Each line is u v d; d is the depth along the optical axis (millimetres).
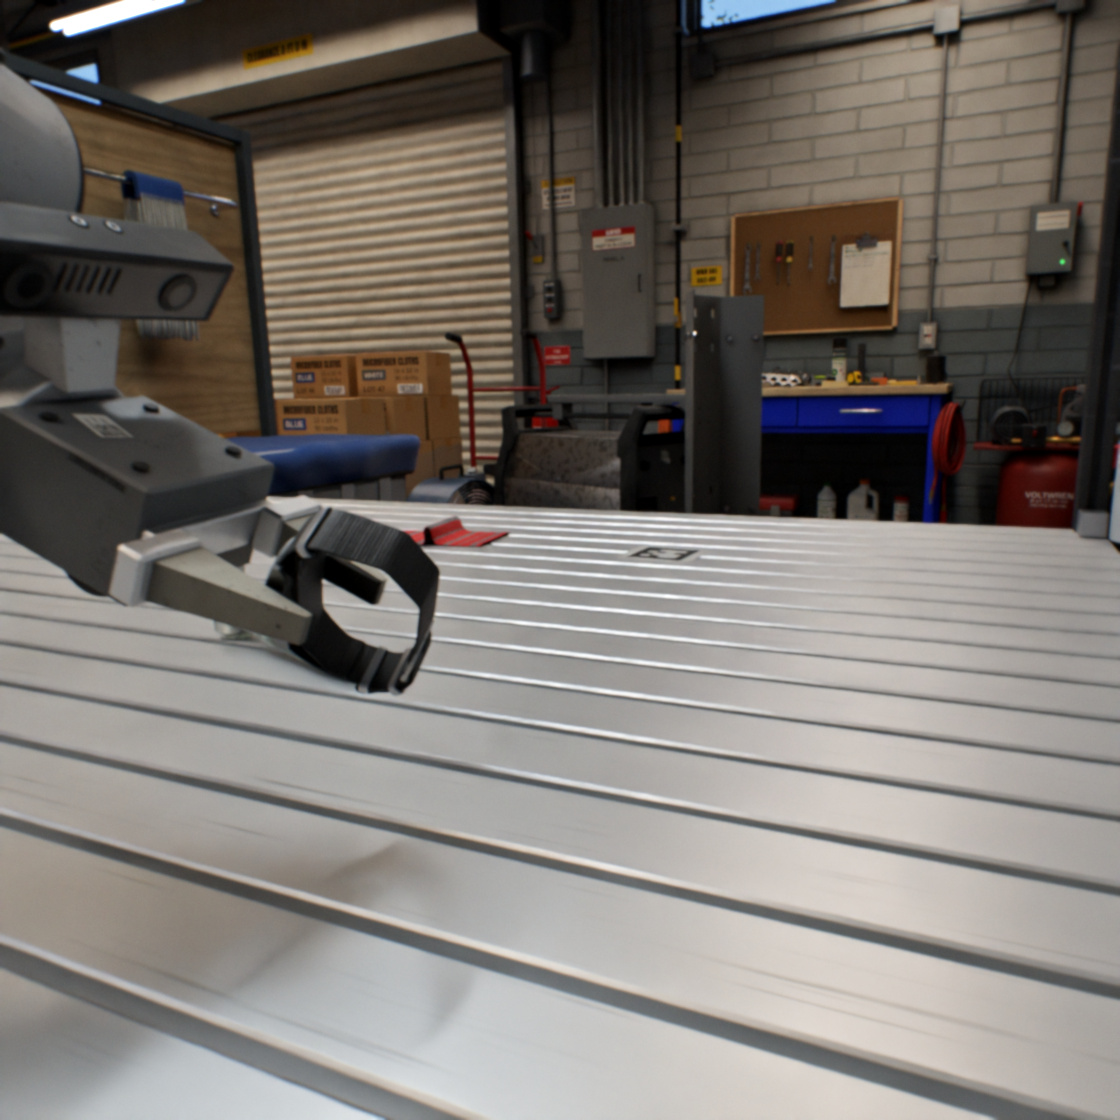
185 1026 253
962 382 4039
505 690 510
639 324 4524
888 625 626
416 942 288
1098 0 3554
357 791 386
